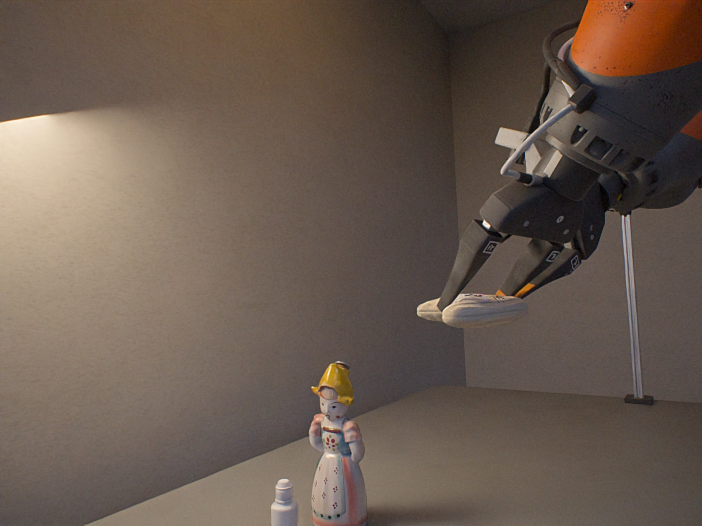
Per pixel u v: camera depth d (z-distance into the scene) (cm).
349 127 156.2
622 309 202.1
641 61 34.8
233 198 110.3
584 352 208.8
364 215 160.8
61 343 76.4
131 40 90.5
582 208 46.0
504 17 231.0
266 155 120.9
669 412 114.4
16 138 72.8
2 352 69.4
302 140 134.1
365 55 168.6
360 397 151.3
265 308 117.0
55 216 76.9
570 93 37.9
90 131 82.6
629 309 127.2
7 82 72.2
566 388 211.9
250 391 110.9
